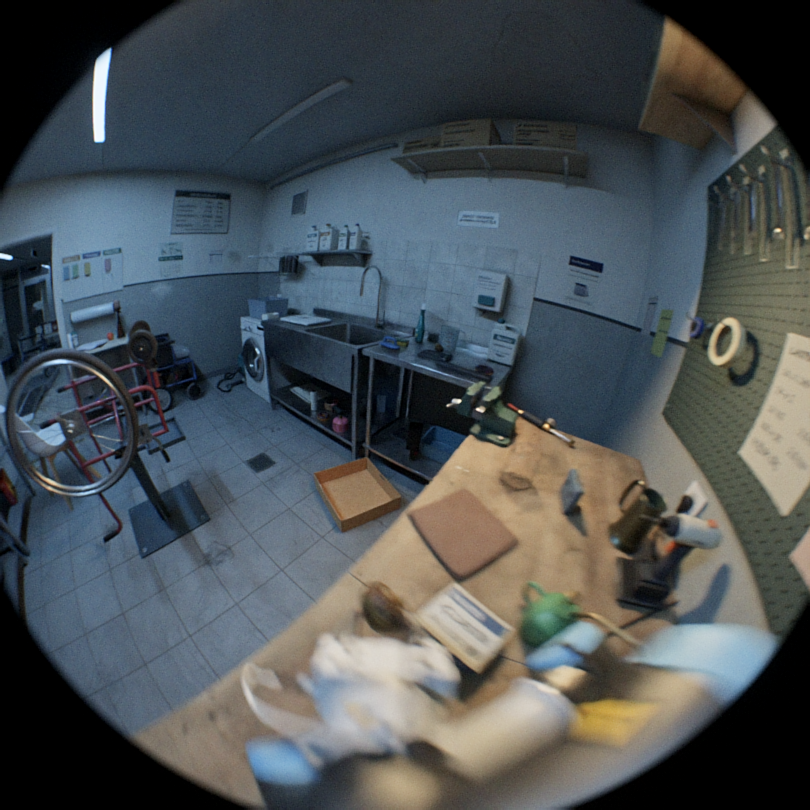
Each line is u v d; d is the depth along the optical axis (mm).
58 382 1674
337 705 58
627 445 861
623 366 1208
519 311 1474
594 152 865
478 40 419
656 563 283
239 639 590
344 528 1266
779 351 138
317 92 847
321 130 1351
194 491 1235
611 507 497
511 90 737
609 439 1118
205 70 373
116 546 658
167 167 1255
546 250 1270
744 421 222
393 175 1590
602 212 1004
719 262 320
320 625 250
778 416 132
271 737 79
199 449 1608
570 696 76
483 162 1168
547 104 762
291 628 235
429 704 63
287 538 1160
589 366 1334
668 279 705
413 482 1737
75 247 827
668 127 267
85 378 630
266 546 1078
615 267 1078
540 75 549
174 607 579
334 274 2177
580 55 319
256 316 2279
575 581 327
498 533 433
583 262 1175
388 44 496
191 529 992
